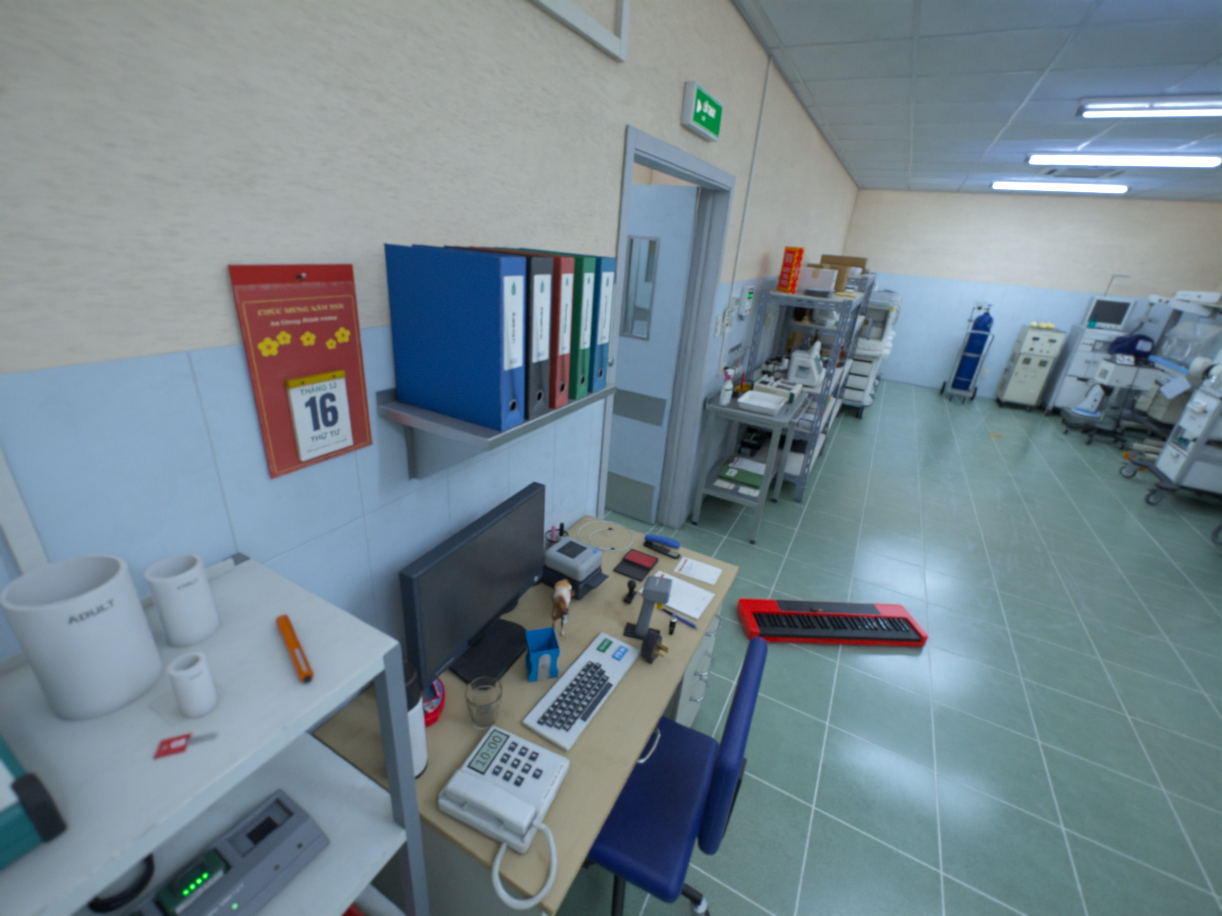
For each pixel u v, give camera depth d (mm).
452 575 1142
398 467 1178
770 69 2723
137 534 765
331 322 936
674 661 1421
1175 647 2785
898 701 2294
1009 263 7163
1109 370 5815
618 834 1252
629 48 1564
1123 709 2355
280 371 878
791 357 3868
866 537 3611
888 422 6182
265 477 913
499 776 1051
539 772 1062
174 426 771
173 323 739
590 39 1373
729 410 3161
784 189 3723
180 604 673
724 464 3834
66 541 695
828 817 1798
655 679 1358
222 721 601
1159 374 5884
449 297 950
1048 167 4831
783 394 3387
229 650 697
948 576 3242
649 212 2868
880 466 4859
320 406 949
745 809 1801
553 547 1655
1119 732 2234
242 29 723
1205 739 2236
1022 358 6961
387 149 959
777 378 3654
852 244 7974
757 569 3147
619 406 3362
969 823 1818
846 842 1726
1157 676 2570
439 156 1063
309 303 892
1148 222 6411
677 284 2915
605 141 1577
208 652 691
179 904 717
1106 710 2342
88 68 605
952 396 7363
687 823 1289
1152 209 6360
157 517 782
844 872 1642
